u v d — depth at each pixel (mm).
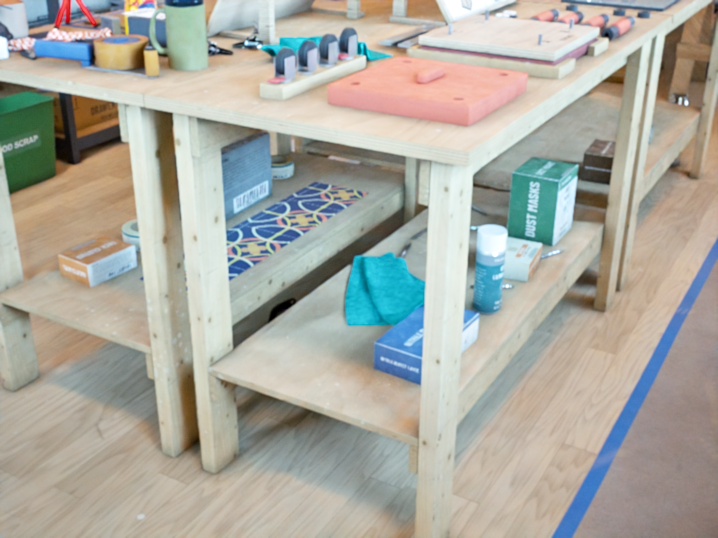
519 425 2198
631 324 2656
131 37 1854
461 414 1864
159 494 1960
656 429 2186
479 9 2372
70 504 1930
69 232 3242
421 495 1726
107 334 2028
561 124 3511
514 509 1924
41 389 2327
